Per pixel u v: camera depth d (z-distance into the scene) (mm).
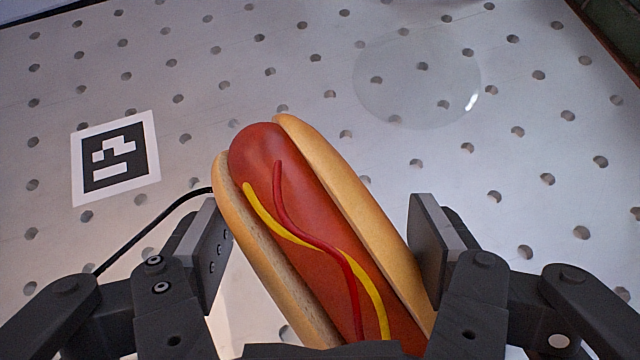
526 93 360
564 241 301
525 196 319
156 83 398
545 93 359
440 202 322
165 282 87
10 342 72
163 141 368
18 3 1191
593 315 76
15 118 393
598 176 321
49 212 345
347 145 351
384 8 418
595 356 267
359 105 368
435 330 67
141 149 366
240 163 112
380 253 114
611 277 288
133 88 398
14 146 378
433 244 108
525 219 311
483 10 407
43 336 74
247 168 112
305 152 111
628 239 298
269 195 112
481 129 348
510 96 360
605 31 450
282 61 398
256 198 114
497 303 80
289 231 112
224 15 432
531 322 88
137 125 378
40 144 377
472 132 347
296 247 115
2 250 333
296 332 121
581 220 307
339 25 413
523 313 88
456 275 88
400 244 120
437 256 104
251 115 373
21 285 319
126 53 419
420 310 116
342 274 114
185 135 373
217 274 118
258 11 431
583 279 84
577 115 346
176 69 404
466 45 389
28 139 380
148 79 401
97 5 454
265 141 112
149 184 350
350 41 403
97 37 432
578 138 337
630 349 69
